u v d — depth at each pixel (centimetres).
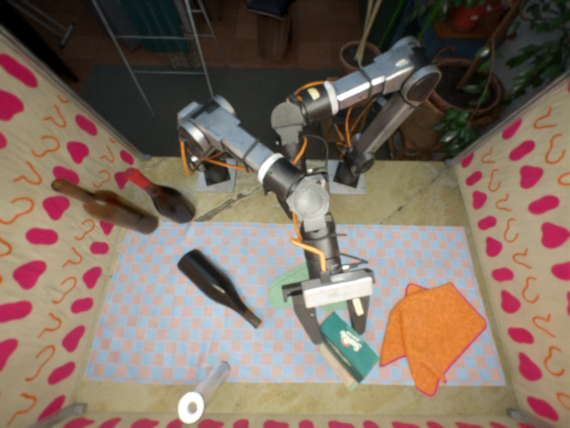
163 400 57.9
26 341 47.0
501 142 64.2
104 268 66.7
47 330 51.1
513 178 60.6
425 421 54.6
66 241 55.1
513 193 60.5
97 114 61.3
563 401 48.9
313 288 27.6
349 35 220.7
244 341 62.5
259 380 59.5
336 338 33.2
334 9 234.2
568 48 64.1
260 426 51.7
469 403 58.3
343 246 71.8
